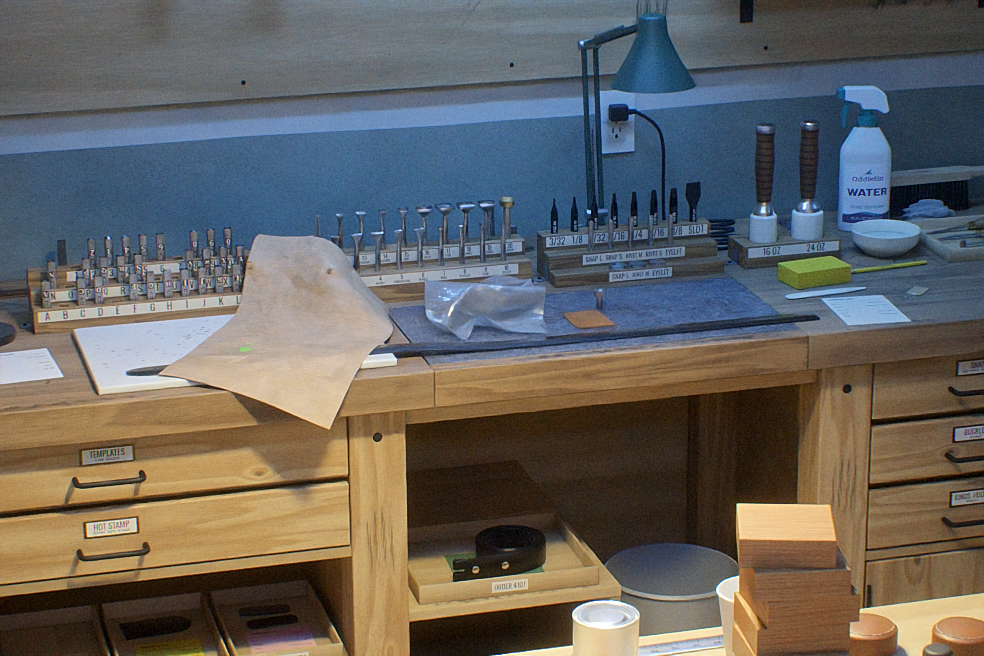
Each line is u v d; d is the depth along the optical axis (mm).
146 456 3768
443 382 3826
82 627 4102
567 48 4447
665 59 4117
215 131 4339
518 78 4439
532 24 4417
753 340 3948
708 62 4527
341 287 4014
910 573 4189
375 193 4449
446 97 4433
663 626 4169
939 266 4331
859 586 4170
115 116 4284
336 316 3986
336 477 3884
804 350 3976
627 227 4322
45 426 3676
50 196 4294
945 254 4363
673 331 3982
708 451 4654
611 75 4504
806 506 2668
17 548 3755
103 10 4207
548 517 4280
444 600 4002
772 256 4332
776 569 2588
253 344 3905
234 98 4311
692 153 4590
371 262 4170
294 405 3738
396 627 3962
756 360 3959
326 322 3982
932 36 4631
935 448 4133
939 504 4166
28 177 4274
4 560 3755
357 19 4329
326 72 4342
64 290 4036
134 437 3718
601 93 4504
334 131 4396
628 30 4195
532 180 4522
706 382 4002
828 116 4642
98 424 3697
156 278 4096
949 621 2845
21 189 4277
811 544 2581
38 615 4101
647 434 4675
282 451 3824
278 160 4384
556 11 4422
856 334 3993
